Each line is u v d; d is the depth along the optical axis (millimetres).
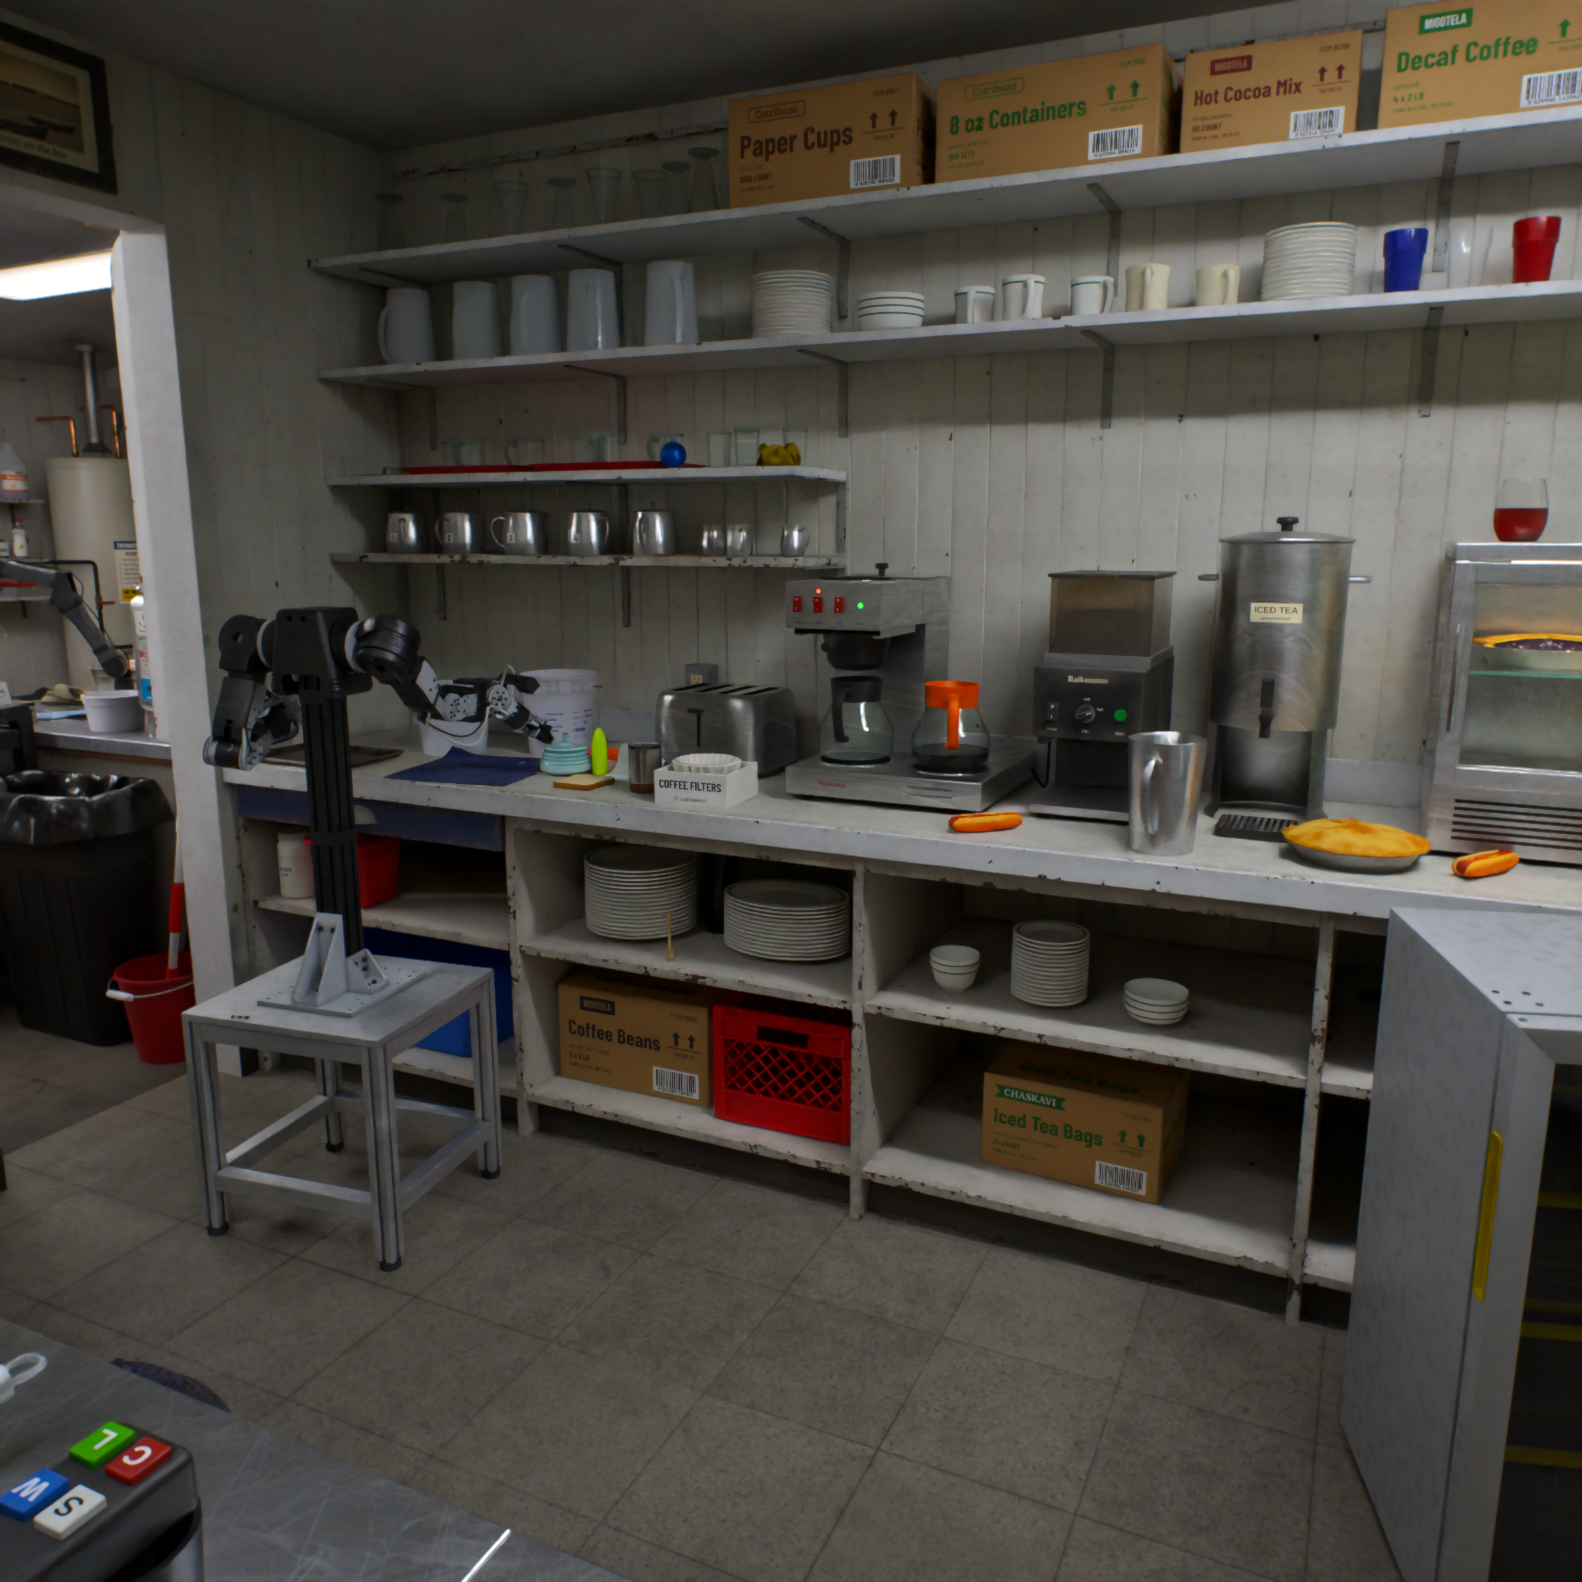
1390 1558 1714
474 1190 2672
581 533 3077
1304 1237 2174
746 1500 1816
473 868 3460
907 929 2679
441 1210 2593
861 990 2461
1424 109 2143
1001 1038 3069
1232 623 2378
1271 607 2316
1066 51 2608
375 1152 2330
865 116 2542
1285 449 2565
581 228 2838
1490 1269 1417
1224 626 2402
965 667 2939
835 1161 2575
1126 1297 2300
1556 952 1601
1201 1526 1769
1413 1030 1685
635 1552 1723
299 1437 1941
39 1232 2509
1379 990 2479
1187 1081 2585
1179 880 2124
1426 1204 1618
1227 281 2399
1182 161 2288
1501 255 2349
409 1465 1883
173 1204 2614
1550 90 2062
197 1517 525
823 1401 2023
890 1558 1713
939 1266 2397
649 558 2916
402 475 3181
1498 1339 1431
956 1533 1756
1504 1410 1447
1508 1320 1425
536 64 2751
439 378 3240
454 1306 2270
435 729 2549
